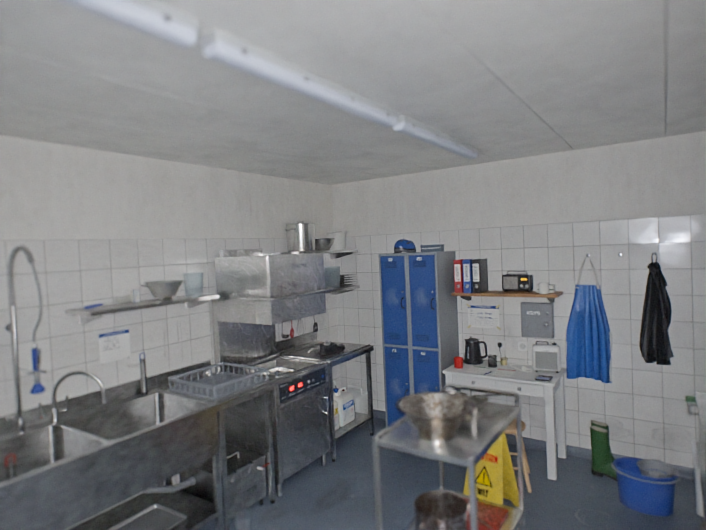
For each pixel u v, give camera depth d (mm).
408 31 1596
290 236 4422
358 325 5143
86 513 2302
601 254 3769
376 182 4923
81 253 2991
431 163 4170
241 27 1515
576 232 3865
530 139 3371
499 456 3065
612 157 3692
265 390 3333
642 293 3623
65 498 2224
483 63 1909
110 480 2404
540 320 3983
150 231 3396
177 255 3579
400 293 4316
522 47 1769
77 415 2883
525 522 3059
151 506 3040
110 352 3132
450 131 3027
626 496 3174
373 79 2034
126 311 3232
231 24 1492
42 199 2810
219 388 3281
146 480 2569
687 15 1571
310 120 2626
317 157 3673
